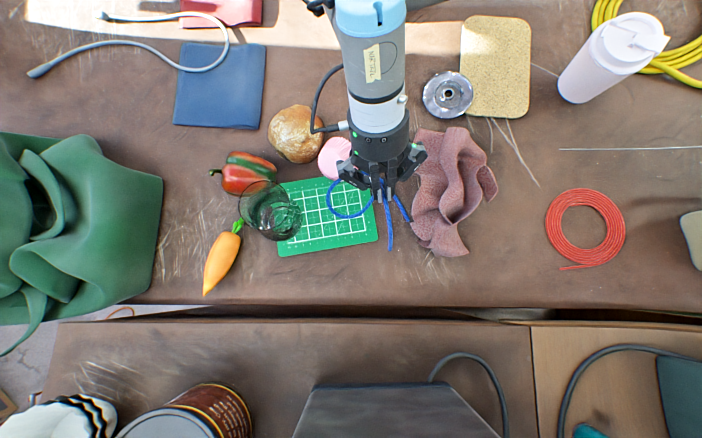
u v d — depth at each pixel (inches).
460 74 27.62
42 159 23.91
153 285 25.79
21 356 55.59
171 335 21.38
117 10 29.47
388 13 12.52
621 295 25.29
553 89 27.90
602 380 20.70
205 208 26.68
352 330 21.30
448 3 29.24
